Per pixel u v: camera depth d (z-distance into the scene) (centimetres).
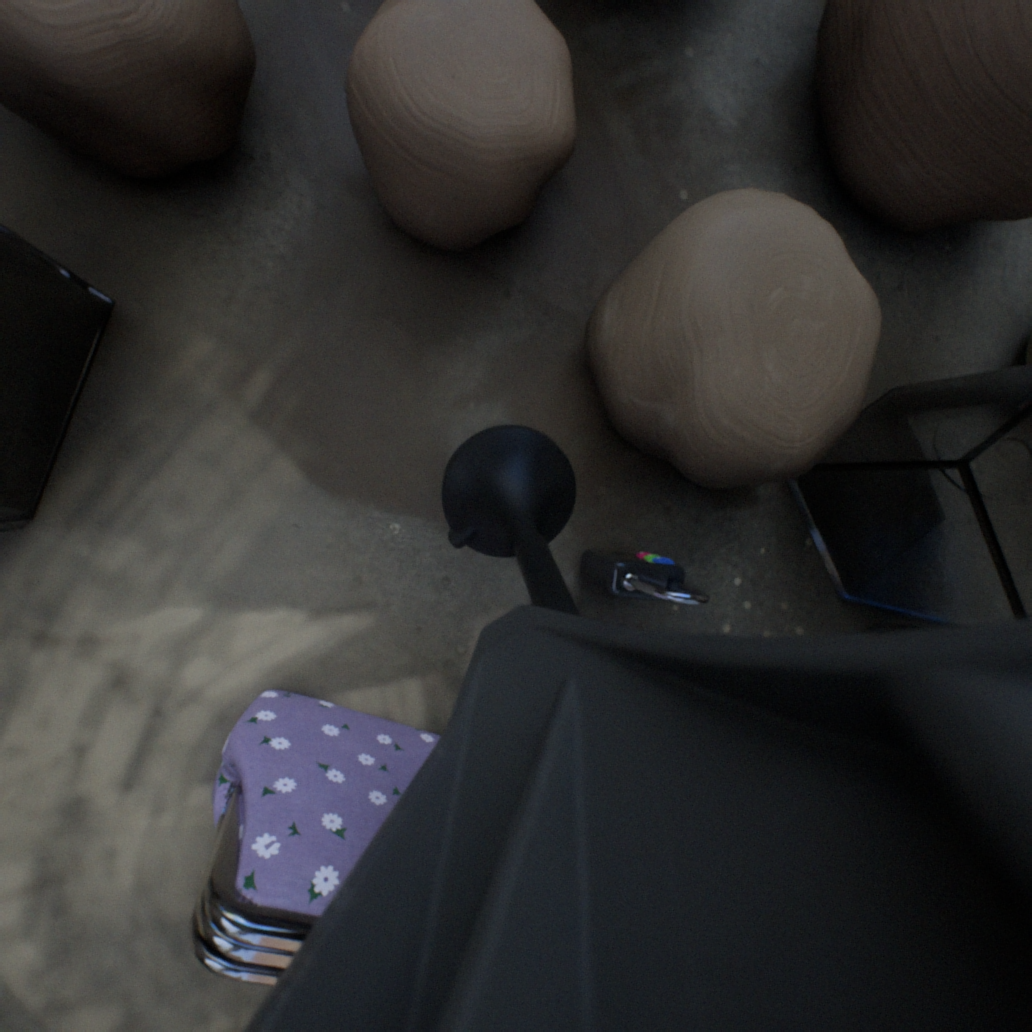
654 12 21.2
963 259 26.2
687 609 23.1
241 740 15.0
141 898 18.0
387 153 15.3
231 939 10.2
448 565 20.2
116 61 12.7
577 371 21.1
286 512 18.6
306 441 18.6
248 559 18.3
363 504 19.2
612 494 21.8
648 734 5.7
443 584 20.2
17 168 16.0
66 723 17.1
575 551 21.5
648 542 22.4
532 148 15.2
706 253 15.7
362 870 5.6
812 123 23.4
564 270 20.7
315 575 18.9
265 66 17.6
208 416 17.8
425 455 19.7
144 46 12.7
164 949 18.3
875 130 20.1
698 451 16.6
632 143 21.2
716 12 21.9
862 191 22.1
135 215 16.9
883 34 18.2
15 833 16.9
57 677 17.0
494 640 9.7
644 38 21.1
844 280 16.4
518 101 14.8
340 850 12.4
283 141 17.9
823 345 16.3
